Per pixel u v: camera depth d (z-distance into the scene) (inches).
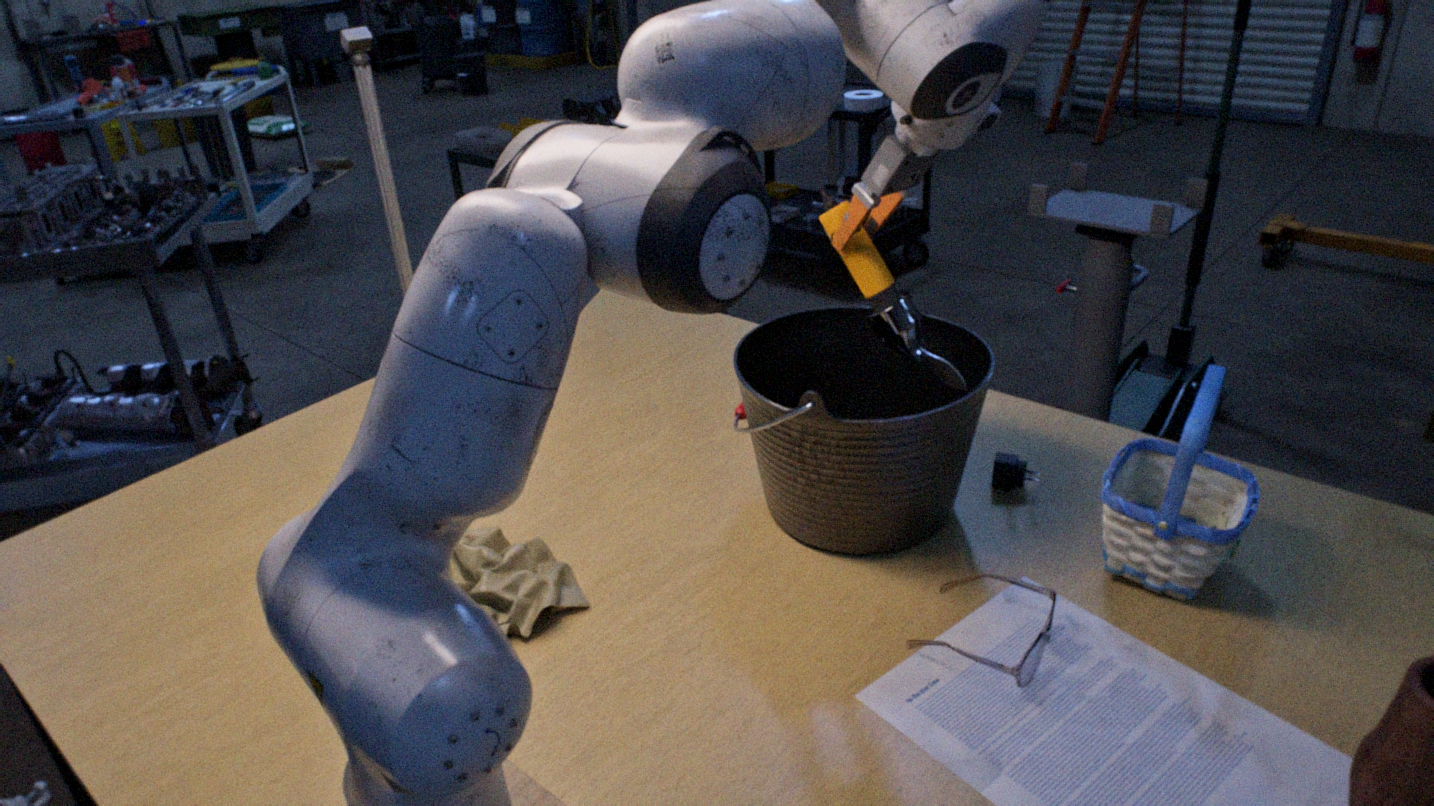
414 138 306.54
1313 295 155.51
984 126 40.20
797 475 45.92
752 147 24.62
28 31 354.47
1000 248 183.49
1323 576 44.32
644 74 24.65
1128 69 277.28
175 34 369.57
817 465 44.72
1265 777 34.83
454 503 22.42
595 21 418.22
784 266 181.87
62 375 121.17
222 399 119.77
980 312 157.45
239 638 45.26
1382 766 30.30
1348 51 241.44
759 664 41.71
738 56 24.62
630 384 66.29
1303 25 243.90
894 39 33.32
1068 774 35.55
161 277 200.38
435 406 21.76
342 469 23.34
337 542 23.56
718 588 46.43
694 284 22.98
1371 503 49.02
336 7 409.46
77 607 48.08
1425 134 237.24
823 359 54.42
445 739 20.52
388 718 20.49
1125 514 42.41
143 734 40.16
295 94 402.80
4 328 179.98
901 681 40.27
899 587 45.64
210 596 48.24
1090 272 82.23
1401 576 43.96
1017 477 51.28
